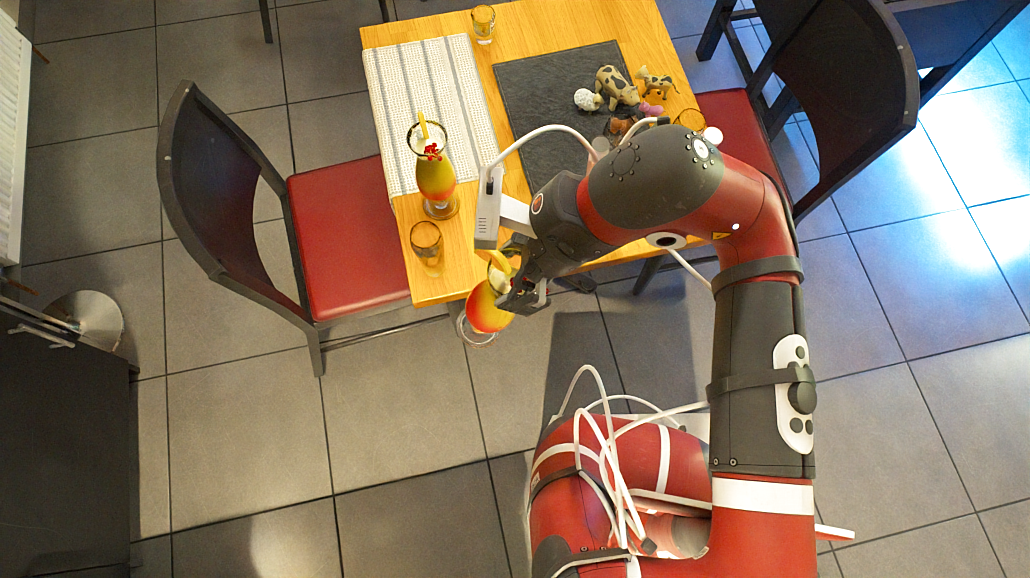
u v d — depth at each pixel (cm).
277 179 152.9
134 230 200.3
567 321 192.8
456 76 132.8
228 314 191.0
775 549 50.1
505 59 135.1
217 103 218.4
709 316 194.5
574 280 191.7
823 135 150.5
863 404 185.7
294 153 212.0
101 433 156.6
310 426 179.5
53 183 205.6
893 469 179.1
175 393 182.0
